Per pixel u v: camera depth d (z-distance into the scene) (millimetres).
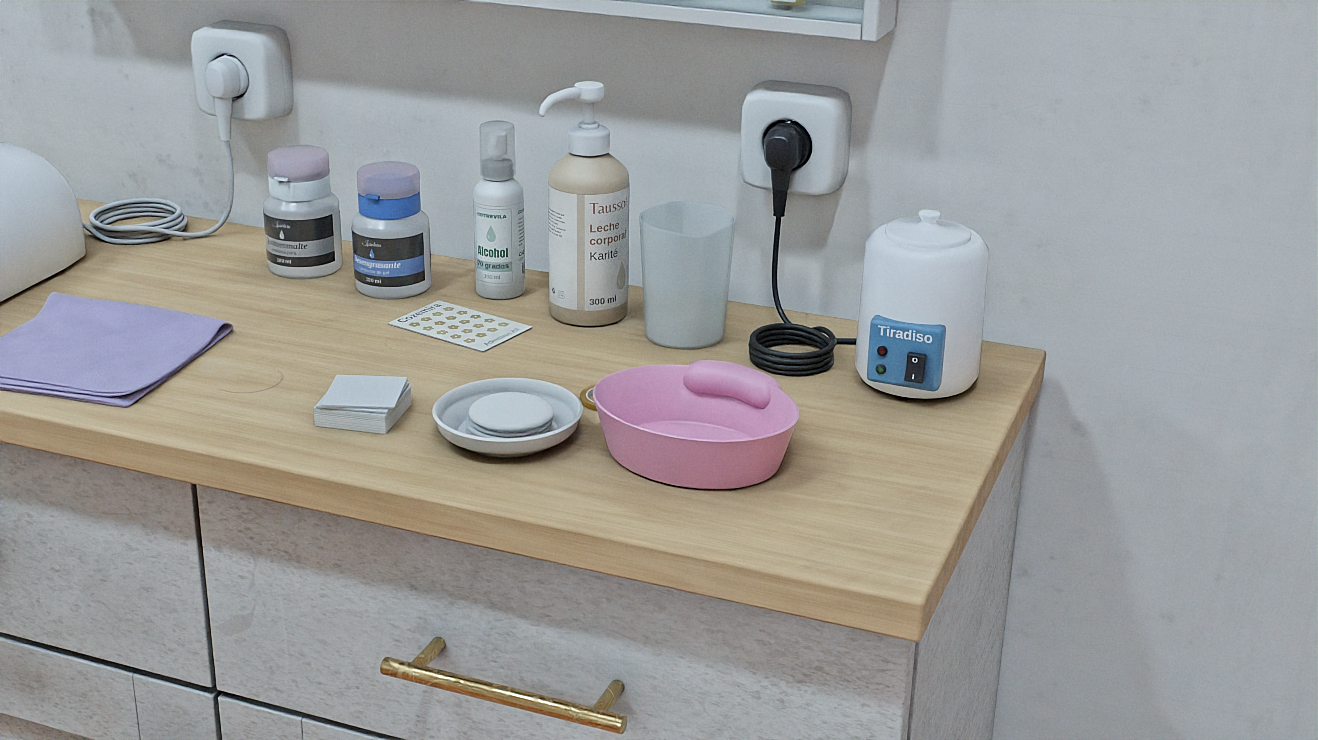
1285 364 1253
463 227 1473
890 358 1189
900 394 1203
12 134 1623
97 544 1218
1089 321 1296
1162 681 1384
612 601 1066
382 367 1248
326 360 1259
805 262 1366
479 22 1396
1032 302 1307
